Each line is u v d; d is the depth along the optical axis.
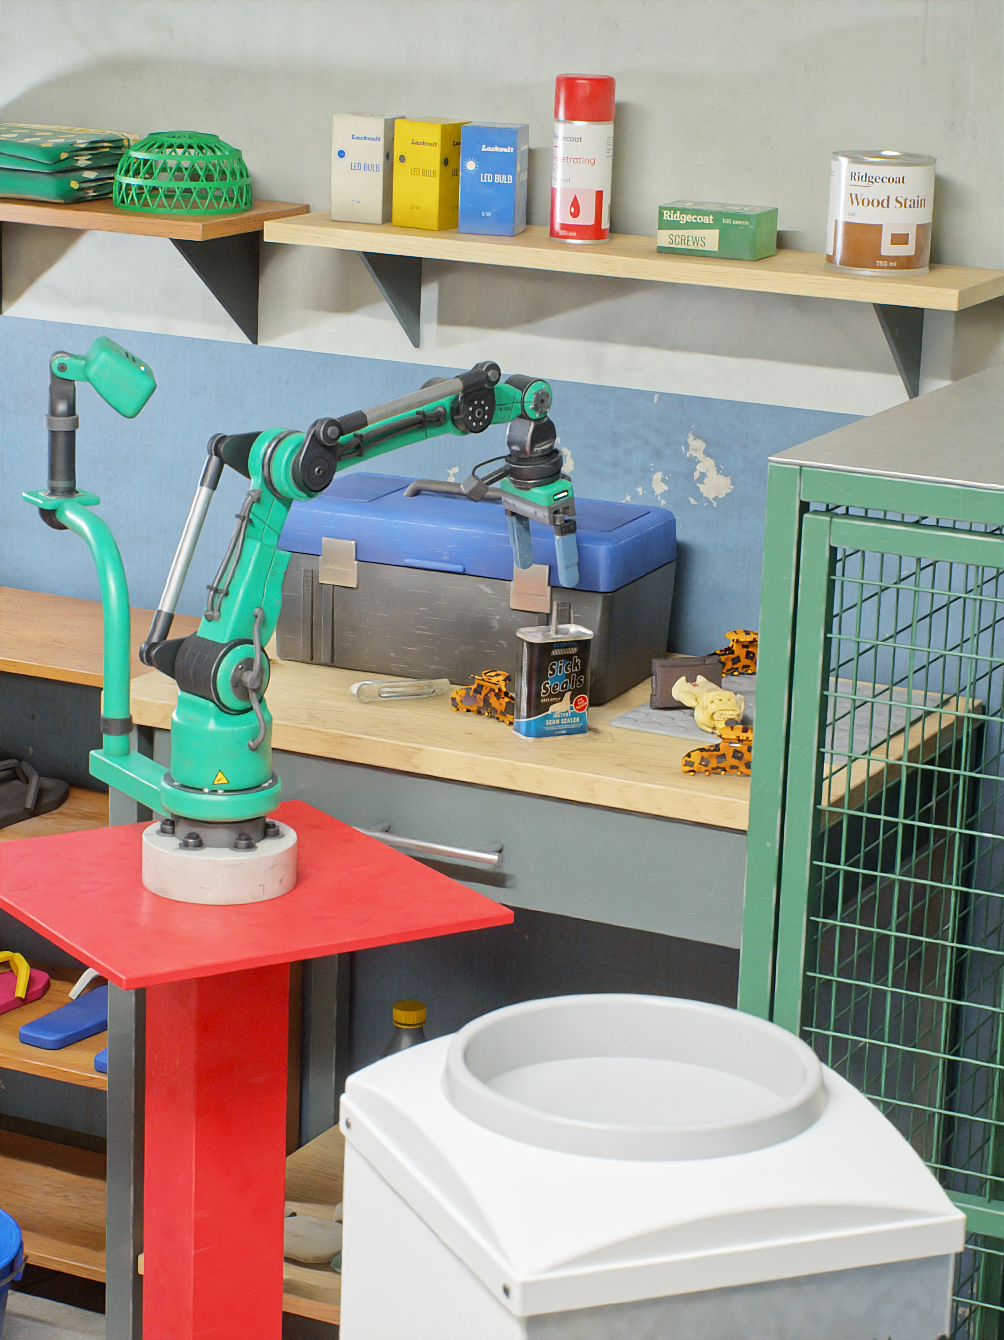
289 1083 4.096
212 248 3.821
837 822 3.049
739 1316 2.024
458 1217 2.038
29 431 4.115
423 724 3.438
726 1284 2.011
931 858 3.307
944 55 3.502
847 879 3.422
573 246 3.569
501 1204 2.006
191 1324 3.183
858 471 2.769
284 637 3.663
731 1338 2.026
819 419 3.649
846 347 3.617
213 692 3.056
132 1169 3.651
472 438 3.843
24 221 3.767
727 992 3.845
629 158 3.684
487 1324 2.011
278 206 3.842
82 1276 3.953
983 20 3.475
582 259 3.523
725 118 3.625
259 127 3.883
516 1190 2.014
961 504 2.735
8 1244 3.683
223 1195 3.168
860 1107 2.149
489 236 3.626
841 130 3.569
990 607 3.606
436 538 3.560
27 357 4.094
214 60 3.891
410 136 3.651
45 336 4.076
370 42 3.796
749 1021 2.222
